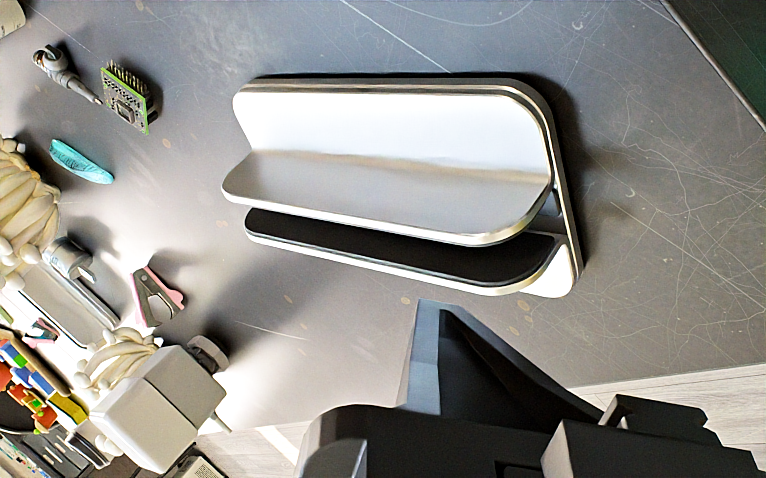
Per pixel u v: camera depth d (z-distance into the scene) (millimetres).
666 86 185
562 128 215
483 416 120
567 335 285
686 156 196
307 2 244
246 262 429
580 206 232
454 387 126
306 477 73
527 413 124
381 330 383
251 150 335
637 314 252
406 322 359
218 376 647
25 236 532
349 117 255
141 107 349
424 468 68
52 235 550
